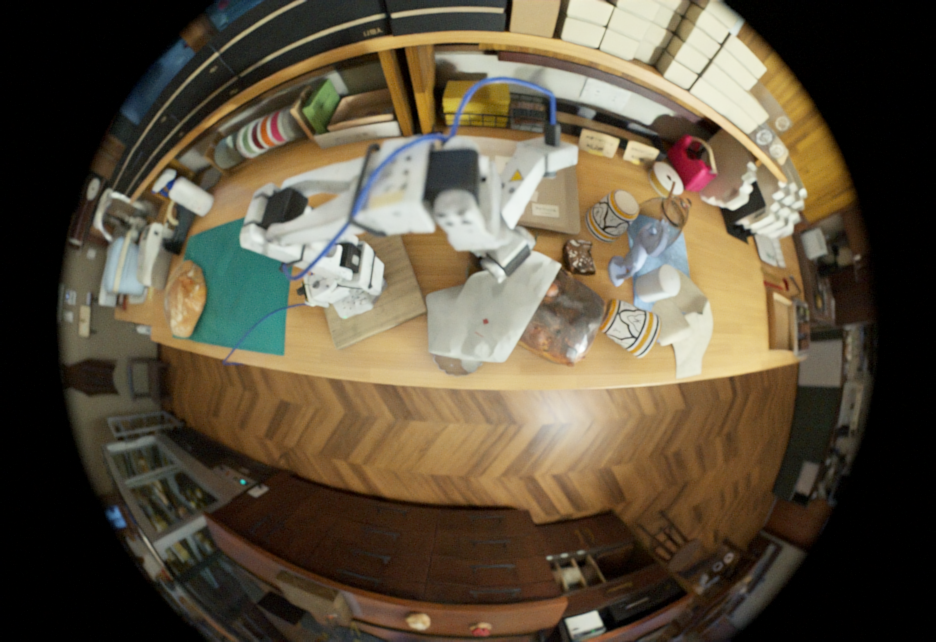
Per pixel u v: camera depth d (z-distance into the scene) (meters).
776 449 1.104
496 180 0.157
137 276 0.308
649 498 1.148
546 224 0.414
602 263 0.411
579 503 1.162
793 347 0.361
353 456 1.197
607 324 0.355
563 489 1.173
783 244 0.425
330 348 0.401
